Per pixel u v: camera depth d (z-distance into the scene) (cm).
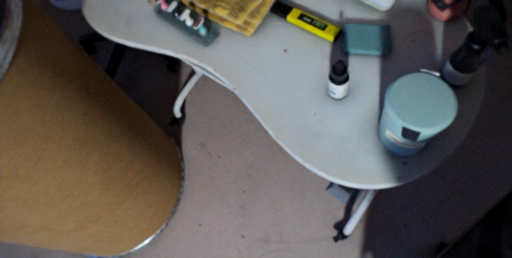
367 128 62.8
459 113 61.2
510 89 132.8
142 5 83.0
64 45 78.0
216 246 128.0
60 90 72.8
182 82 157.5
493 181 121.3
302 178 132.6
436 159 58.9
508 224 37.3
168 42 77.3
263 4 73.7
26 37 64.4
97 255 127.7
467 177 123.3
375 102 64.5
